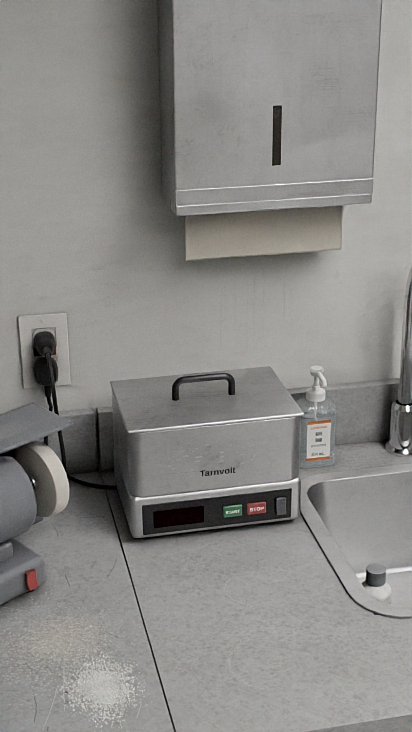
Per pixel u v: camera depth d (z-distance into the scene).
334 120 1.520
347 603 1.415
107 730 1.205
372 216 1.700
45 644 1.342
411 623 1.375
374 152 1.662
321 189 1.554
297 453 1.547
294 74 1.485
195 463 1.514
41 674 1.292
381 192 1.688
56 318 1.648
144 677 1.285
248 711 1.231
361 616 1.389
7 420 1.471
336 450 1.799
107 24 1.511
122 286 1.656
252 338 1.734
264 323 1.729
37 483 1.464
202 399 1.565
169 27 1.444
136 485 1.510
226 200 1.530
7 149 1.545
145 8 1.514
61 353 1.670
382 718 1.219
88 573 1.481
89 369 1.695
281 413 1.521
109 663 1.309
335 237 1.643
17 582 1.405
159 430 1.485
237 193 1.530
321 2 1.456
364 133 1.536
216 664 1.306
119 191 1.601
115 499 1.660
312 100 1.503
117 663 1.309
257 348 1.742
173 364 1.722
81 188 1.588
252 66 1.469
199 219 1.590
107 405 1.724
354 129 1.531
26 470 1.476
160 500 1.524
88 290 1.647
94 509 1.634
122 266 1.645
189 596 1.431
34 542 1.553
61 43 1.507
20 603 1.420
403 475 1.726
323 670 1.294
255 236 1.615
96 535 1.568
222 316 1.709
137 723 1.214
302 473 1.729
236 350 1.736
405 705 1.238
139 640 1.348
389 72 1.620
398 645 1.336
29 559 1.422
